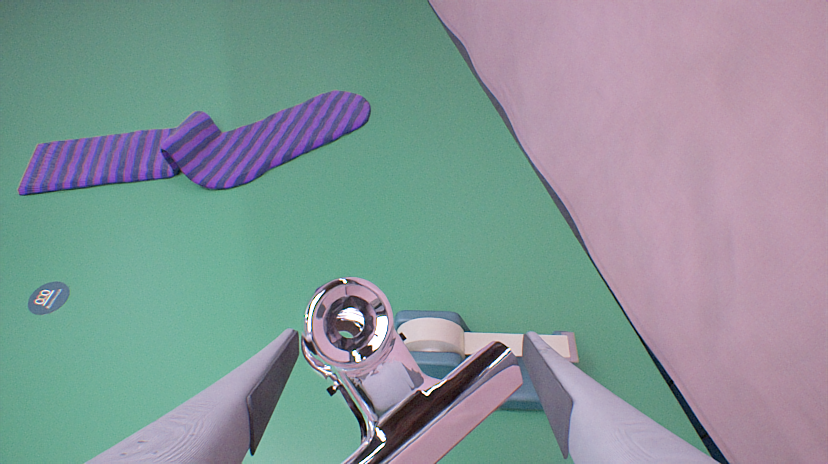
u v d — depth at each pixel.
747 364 0.374
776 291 0.334
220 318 0.506
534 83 0.593
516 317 0.508
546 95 0.572
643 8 0.400
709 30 0.338
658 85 0.399
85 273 0.538
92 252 0.555
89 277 0.535
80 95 0.729
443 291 0.526
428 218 0.587
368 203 0.601
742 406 0.389
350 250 0.558
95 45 0.811
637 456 0.099
